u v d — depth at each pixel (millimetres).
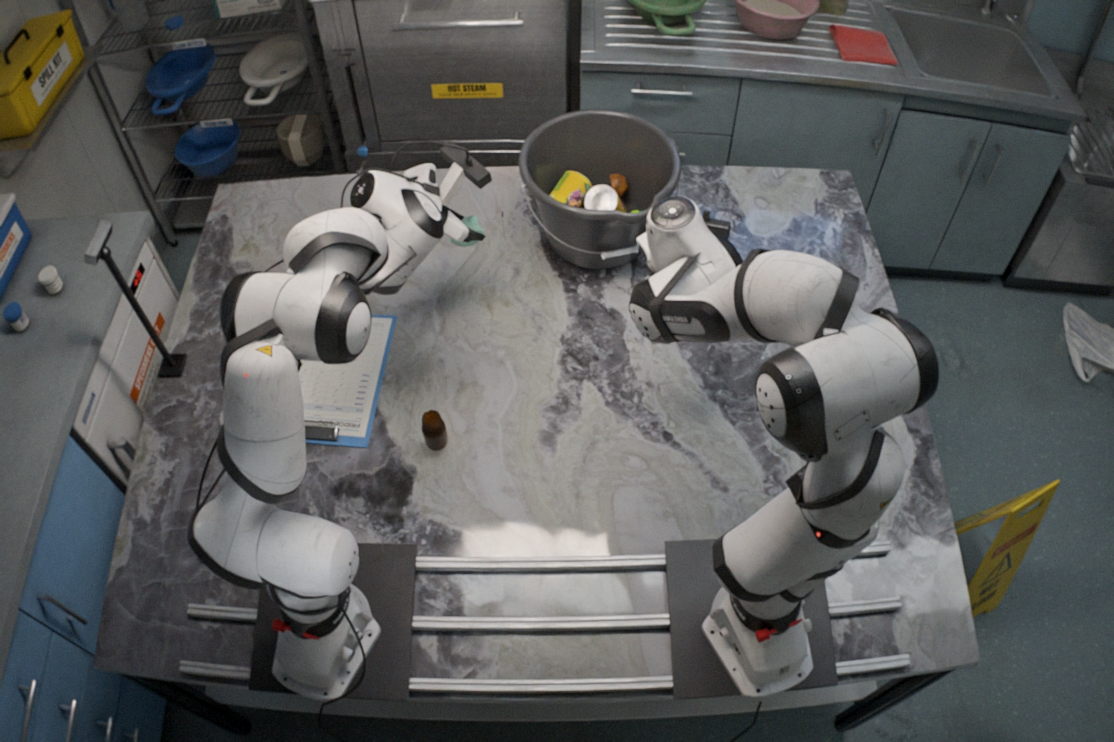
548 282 1834
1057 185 2325
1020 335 2677
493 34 2038
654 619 1384
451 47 2076
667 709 1806
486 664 1362
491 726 2011
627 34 2182
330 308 1007
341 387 1684
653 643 1376
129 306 1809
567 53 2303
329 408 1656
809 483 903
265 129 3064
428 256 1887
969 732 1917
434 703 1826
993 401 2523
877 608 1370
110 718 1571
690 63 2096
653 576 1447
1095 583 2127
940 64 2455
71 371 1572
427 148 2382
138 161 2637
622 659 1362
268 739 1979
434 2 1955
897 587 1410
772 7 2233
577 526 1506
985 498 2324
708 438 1603
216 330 1784
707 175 2025
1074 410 2489
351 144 2372
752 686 1290
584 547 1483
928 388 827
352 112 2268
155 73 2543
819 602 1377
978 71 2451
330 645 1269
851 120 2215
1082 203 2334
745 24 2182
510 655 1371
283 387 989
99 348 1646
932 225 2537
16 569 1312
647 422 1627
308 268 1060
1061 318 2719
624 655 1366
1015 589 2146
